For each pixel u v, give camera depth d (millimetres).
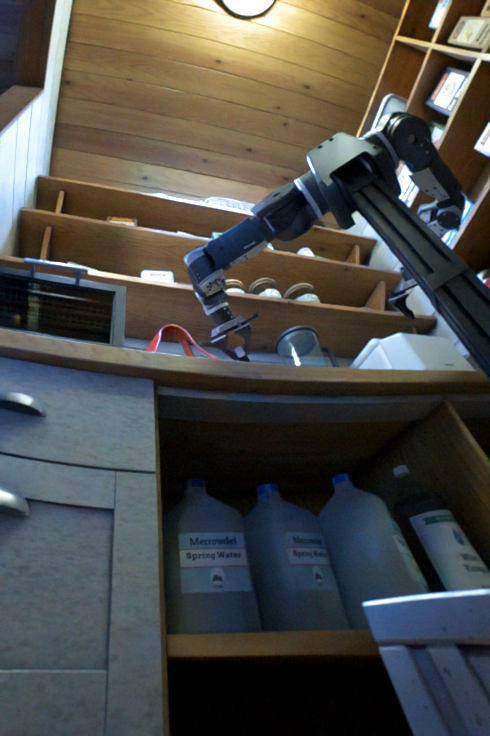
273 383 695
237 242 824
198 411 706
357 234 1973
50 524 435
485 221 1085
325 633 381
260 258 1642
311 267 1673
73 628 341
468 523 626
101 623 349
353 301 1795
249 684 620
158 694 309
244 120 1997
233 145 2073
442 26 1257
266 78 1873
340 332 1450
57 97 1912
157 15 1714
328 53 1789
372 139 726
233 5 1648
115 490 490
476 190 1328
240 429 786
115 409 607
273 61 1825
